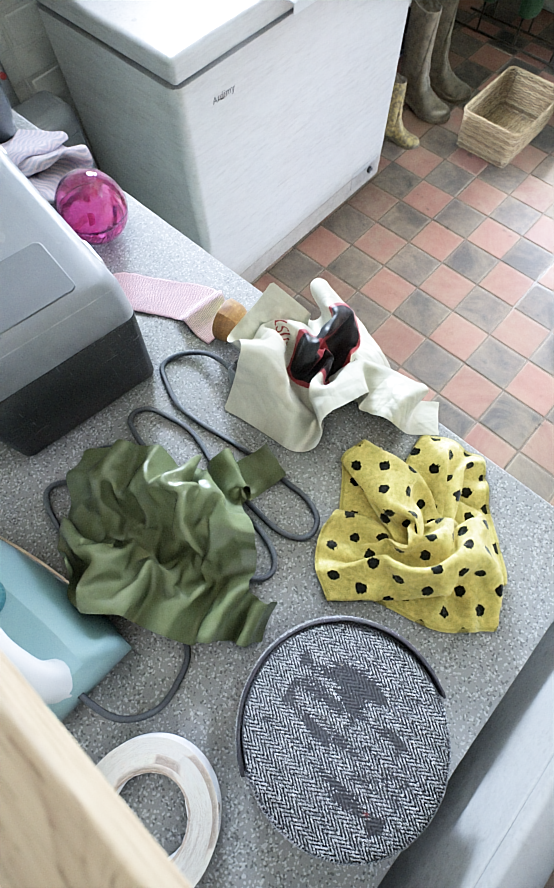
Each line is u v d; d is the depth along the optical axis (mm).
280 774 410
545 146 2107
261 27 1125
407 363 1707
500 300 1806
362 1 1321
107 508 552
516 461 1563
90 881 115
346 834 394
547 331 1748
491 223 1945
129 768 462
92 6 1081
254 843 458
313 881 447
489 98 2232
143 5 1079
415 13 1922
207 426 615
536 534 564
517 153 2072
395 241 1917
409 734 418
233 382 593
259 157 1403
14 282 485
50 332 478
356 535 562
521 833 386
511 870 376
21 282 485
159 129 1203
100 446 607
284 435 599
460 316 1781
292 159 1524
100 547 498
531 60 2331
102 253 733
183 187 1318
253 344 543
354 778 408
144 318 687
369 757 413
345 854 391
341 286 1838
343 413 626
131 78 1135
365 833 394
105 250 735
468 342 1735
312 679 437
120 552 504
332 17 1275
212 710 500
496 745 513
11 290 481
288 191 1615
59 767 125
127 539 539
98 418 629
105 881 115
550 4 2453
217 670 515
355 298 1816
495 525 569
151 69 1062
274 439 610
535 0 2156
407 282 1841
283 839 459
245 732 424
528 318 1771
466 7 2501
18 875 116
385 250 1900
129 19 1060
